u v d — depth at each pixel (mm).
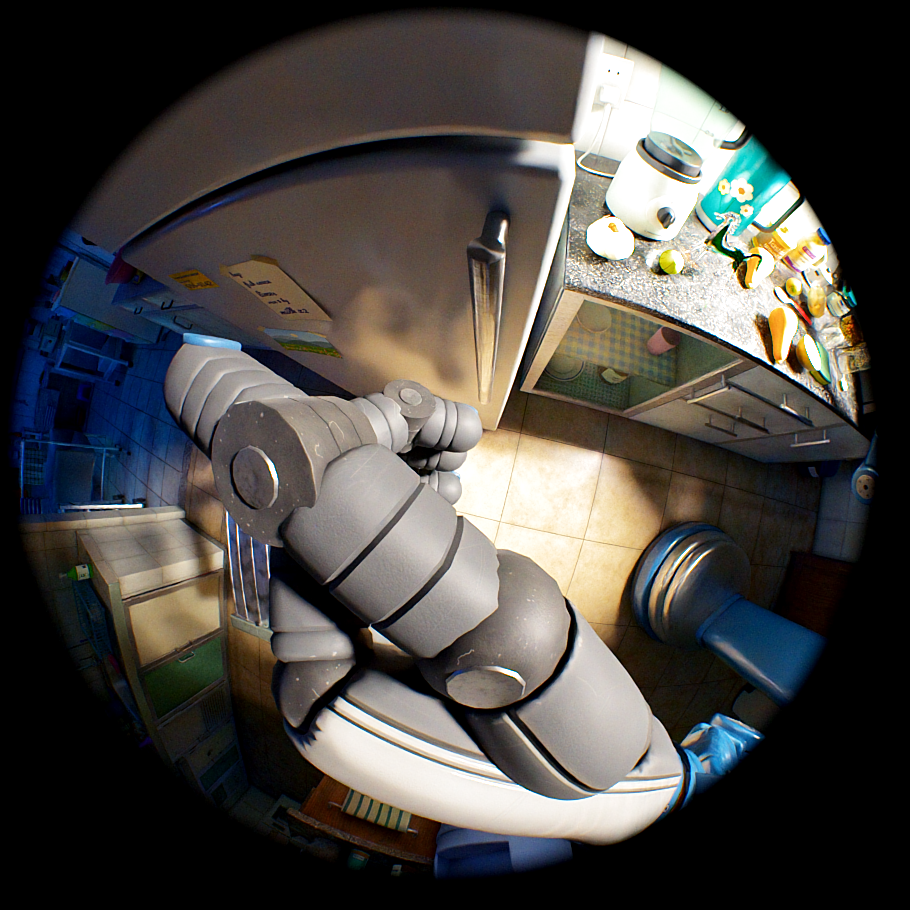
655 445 1098
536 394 1205
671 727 859
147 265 224
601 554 1093
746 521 959
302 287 296
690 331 395
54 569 487
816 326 281
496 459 1205
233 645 1326
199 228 172
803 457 607
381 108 81
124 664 536
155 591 821
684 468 1062
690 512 1035
